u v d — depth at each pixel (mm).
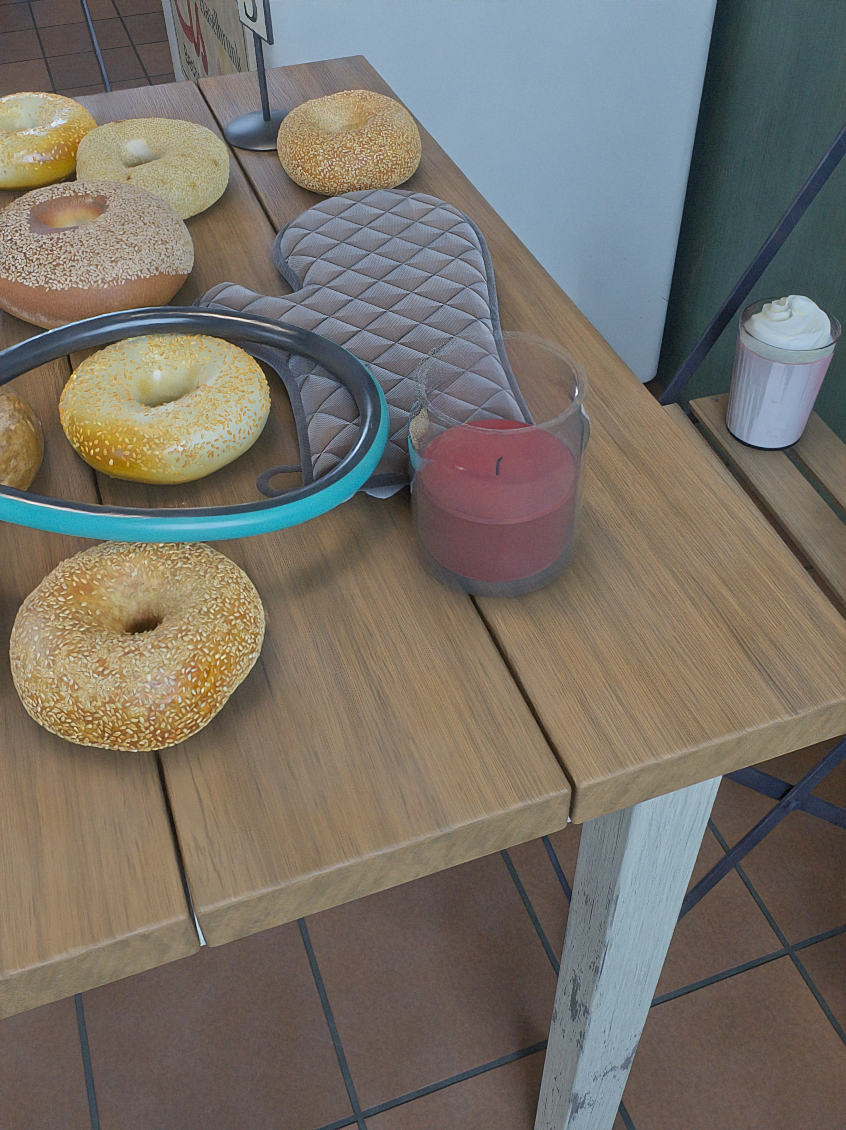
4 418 531
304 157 753
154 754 442
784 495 992
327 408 555
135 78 2848
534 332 649
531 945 1162
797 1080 1061
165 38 3048
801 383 971
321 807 420
